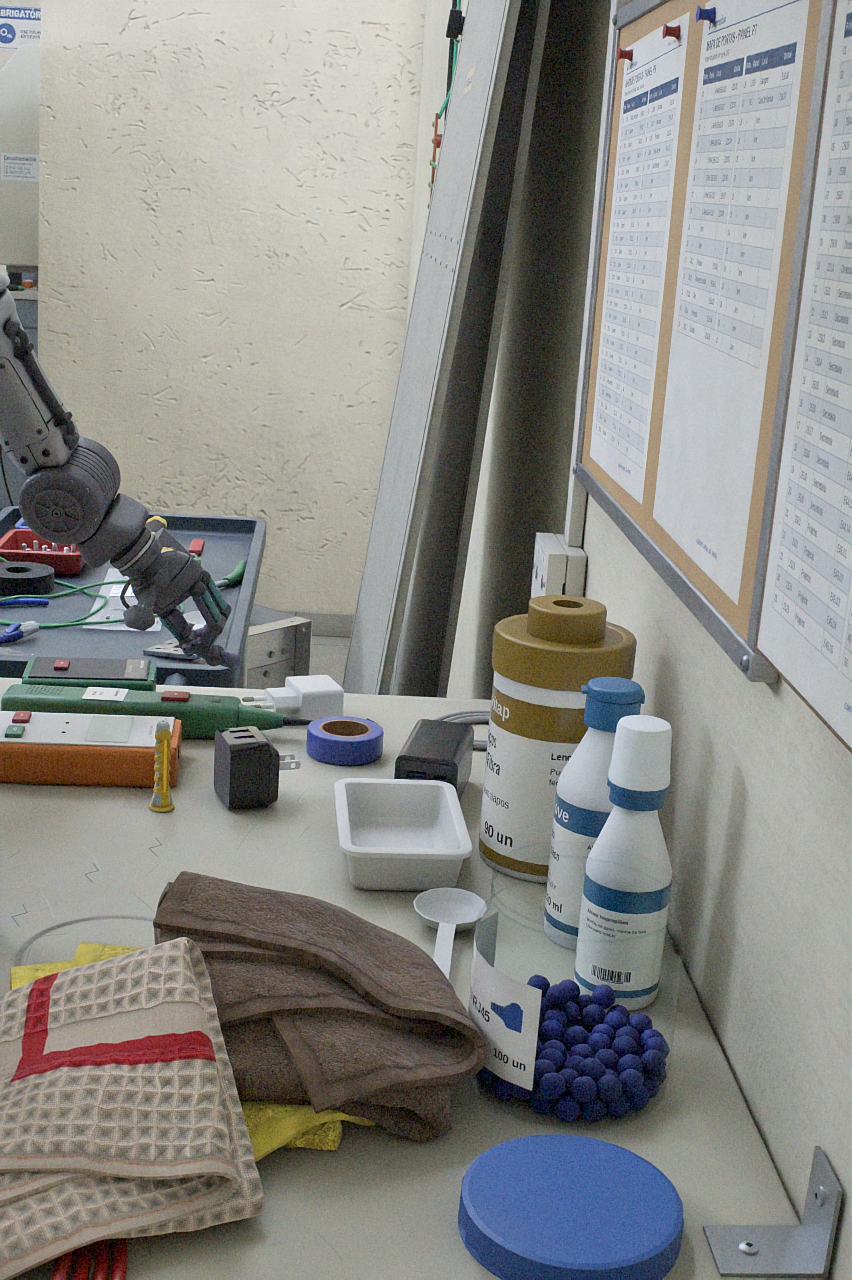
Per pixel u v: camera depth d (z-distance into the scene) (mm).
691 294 865
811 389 612
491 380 1395
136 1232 578
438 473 1741
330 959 699
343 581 4519
